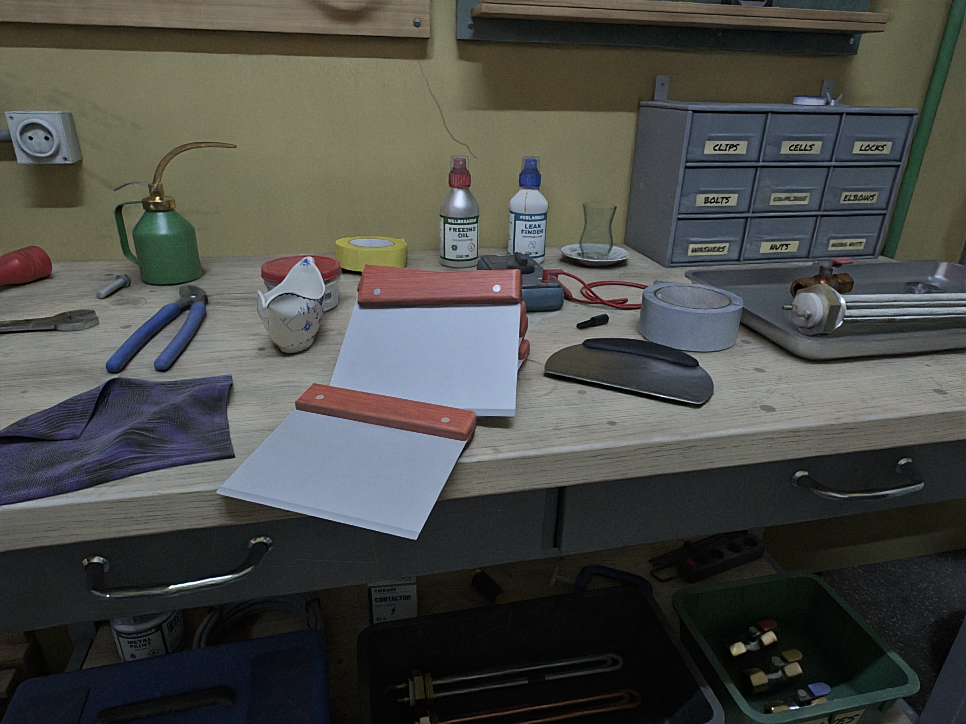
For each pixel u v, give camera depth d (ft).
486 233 3.563
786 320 2.543
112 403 1.791
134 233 2.735
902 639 4.789
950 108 3.888
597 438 1.684
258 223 3.273
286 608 3.844
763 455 1.796
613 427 1.739
